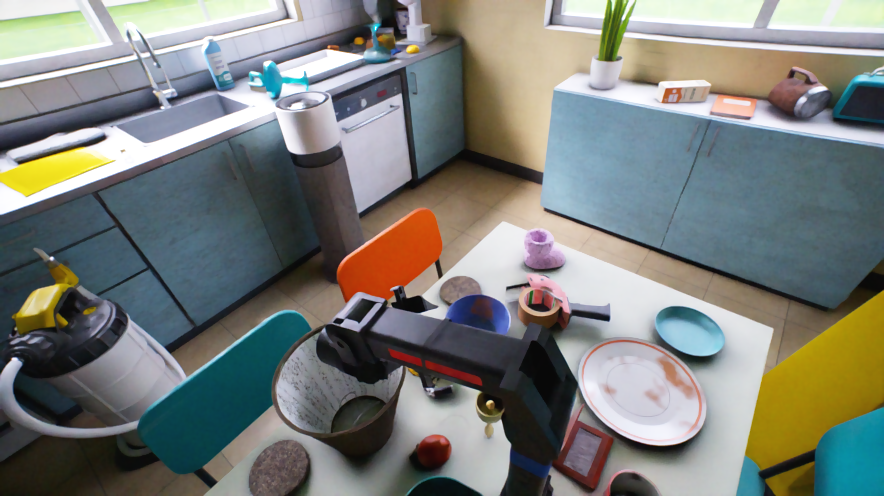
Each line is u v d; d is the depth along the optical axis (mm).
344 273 1063
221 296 1946
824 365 1082
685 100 1843
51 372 1191
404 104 2492
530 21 2283
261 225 1972
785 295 1953
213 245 1815
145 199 1533
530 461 467
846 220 1610
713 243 1985
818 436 1116
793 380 1165
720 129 1704
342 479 746
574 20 2216
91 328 1245
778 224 1762
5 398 1008
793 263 1810
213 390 847
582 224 2487
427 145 2751
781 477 1232
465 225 2554
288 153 1938
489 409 717
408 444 788
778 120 1646
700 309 997
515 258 1181
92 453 1581
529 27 2305
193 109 1983
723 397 822
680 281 2081
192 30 2039
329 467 764
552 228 2479
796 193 1660
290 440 794
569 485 715
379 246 1129
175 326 1819
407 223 1187
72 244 1426
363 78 2110
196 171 1638
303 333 994
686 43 1883
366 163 2426
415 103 2500
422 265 1291
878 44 1597
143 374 1395
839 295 1769
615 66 1944
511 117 2716
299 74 2181
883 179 1482
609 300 1037
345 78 2089
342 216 1985
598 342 917
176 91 1991
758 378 849
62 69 1741
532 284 1014
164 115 1898
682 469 724
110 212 1463
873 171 1486
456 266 1170
